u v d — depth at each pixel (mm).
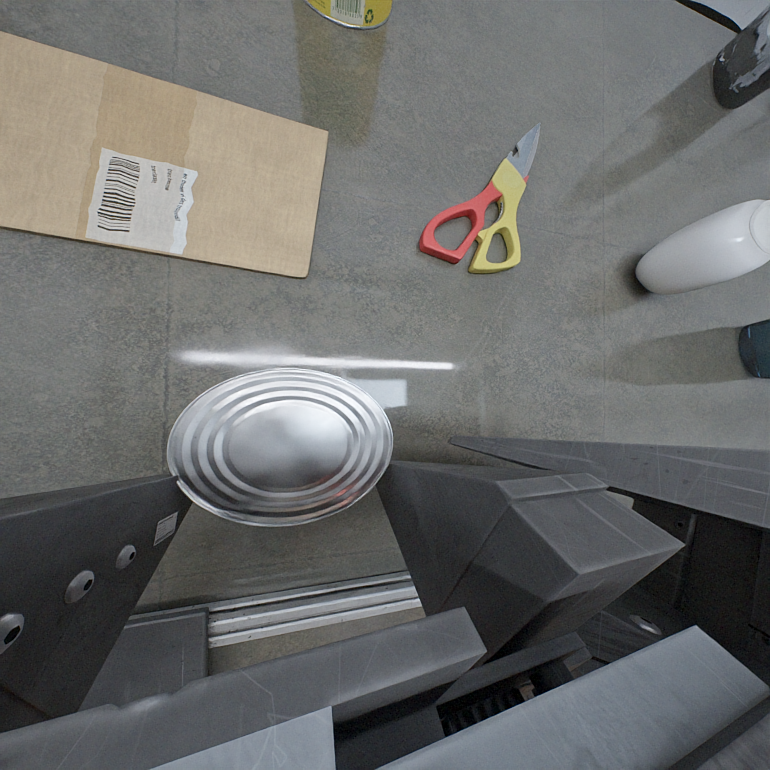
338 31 205
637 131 281
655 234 285
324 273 200
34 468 157
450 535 65
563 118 257
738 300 318
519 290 242
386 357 211
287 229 190
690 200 299
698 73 305
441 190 224
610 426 266
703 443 299
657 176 287
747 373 320
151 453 172
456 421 225
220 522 181
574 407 255
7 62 153
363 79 209
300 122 197
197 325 179
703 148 306
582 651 58
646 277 255
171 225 172
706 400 301
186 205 174
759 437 324
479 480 56
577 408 256
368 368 207
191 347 178
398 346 213
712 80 311
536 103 249
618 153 274
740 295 319
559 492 51
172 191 172
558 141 255
